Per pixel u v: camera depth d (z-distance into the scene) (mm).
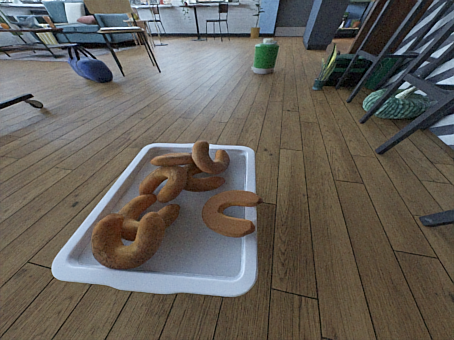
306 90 1422
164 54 2813
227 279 255
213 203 335
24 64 2361
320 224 522
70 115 1122
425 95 995
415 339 337
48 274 430
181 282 246
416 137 873
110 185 654
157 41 4219
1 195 624
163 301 387
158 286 243
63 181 673
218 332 348
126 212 326
